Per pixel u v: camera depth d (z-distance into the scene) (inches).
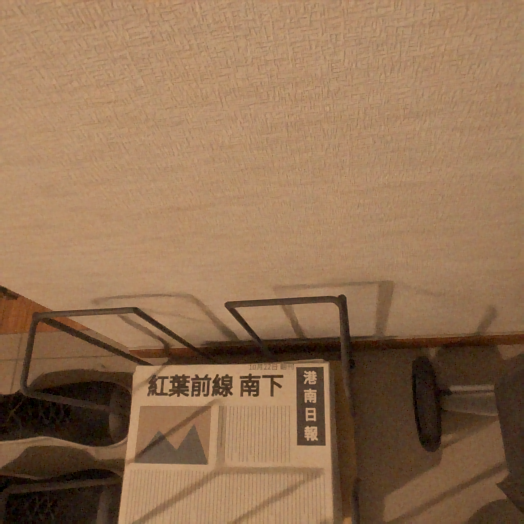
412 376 30.38
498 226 16.28
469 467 29.32
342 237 17.08
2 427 30.88
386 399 31.58
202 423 26.33
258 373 26.78
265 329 29.05
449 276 20.70
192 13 8.52
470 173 13.27
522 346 31.27
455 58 9.48
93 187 13.95
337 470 28.09
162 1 8.30
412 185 13.85
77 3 8.33
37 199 14.58
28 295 23.06
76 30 8.86
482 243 17.55
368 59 9.50
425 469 29.70
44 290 22.38
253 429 25.73
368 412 31.48
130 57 9.45
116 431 31.87
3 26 8.77
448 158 12.61
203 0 8.28
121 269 19.93
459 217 15.67
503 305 24.57
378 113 10.98
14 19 8.63
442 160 12.70
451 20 8.66
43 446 34.55
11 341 38.12
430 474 29.55
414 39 9.05
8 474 32.92
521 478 11.24
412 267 19.73
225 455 25.50
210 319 26.99
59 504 30.15
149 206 14.99
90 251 18.21
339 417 30.03
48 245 17.70
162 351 33.29
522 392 10.63
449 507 28.74
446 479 29.30
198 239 17.23
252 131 11.58
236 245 17.71
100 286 21.87
